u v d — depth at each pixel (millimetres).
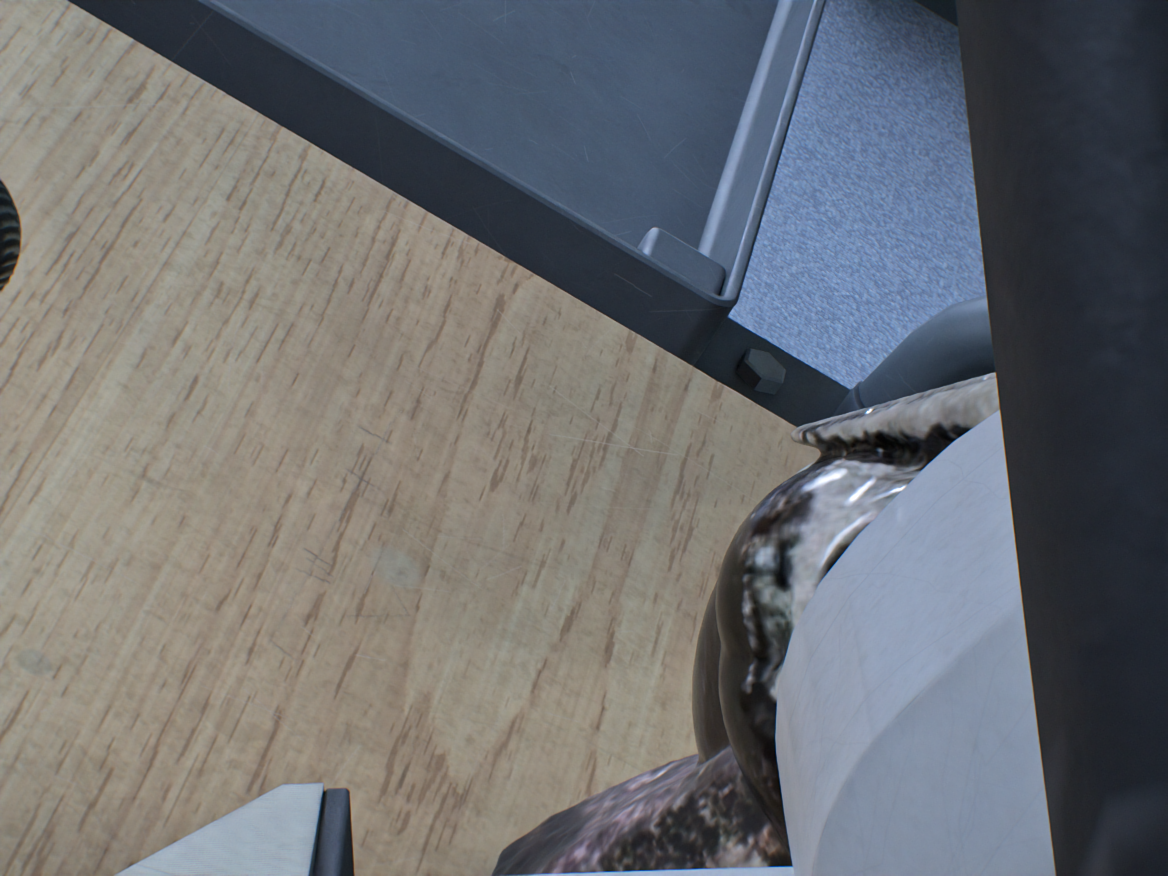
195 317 662
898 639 101
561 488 684
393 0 934
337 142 834
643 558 680
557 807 605
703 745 545
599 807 564
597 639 650
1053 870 93
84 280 652
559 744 619
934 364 876
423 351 696
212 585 602
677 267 849
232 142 719
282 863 228
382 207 731
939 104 3095
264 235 698
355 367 678
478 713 613
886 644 101
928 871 96
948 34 3230
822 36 3075
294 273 693
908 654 99
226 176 707
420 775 592
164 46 829
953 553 102
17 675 557
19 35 707
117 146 694
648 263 836
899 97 3061
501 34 953
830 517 507
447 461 670
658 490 702
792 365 915
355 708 596
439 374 692
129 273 662
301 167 726
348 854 239
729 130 982
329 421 659
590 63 968
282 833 233
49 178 673
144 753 559
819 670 106
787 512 511
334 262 704
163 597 592
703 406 737
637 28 1001
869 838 97
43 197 666
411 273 716
